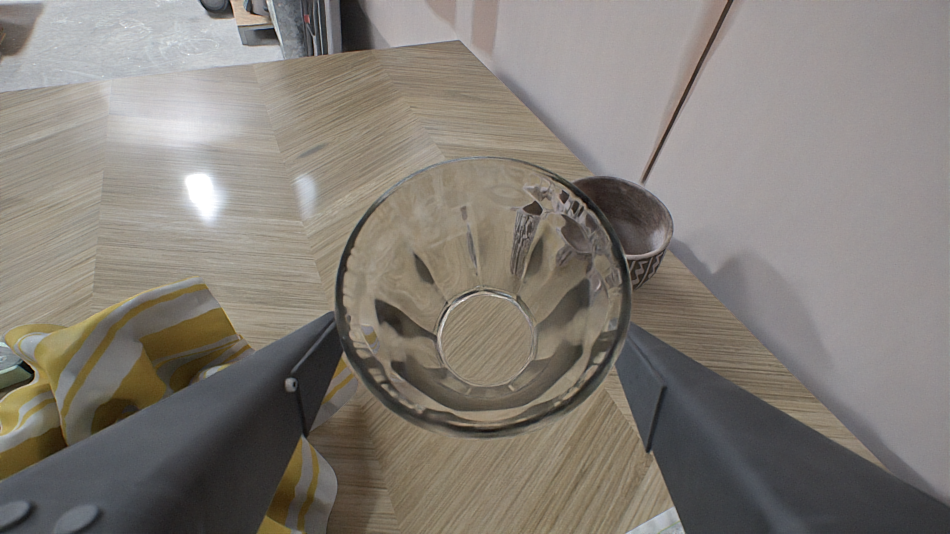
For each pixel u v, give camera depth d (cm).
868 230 35.9
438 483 32.2
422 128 62.3
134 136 56.7
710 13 43.5
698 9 44.5
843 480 6.3
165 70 247.7
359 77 70.7
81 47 258.6
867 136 34.4
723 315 44.0
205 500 6.5
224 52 266.1
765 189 42.9
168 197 49.8
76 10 290.7
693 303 44.8
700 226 51.2
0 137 54.8
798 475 6.4
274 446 8.7
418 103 66.6
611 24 55.6
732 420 7.7
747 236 46.0
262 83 67.5
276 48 274.0
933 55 29.8
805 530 5.5
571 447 34.5
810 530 5.5
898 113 32.3
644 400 9.9
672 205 54.2
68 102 60.7
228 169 53.7
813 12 35.5
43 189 49.3
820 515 5.7
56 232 45.3
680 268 47.8
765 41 39.4
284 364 9.5
